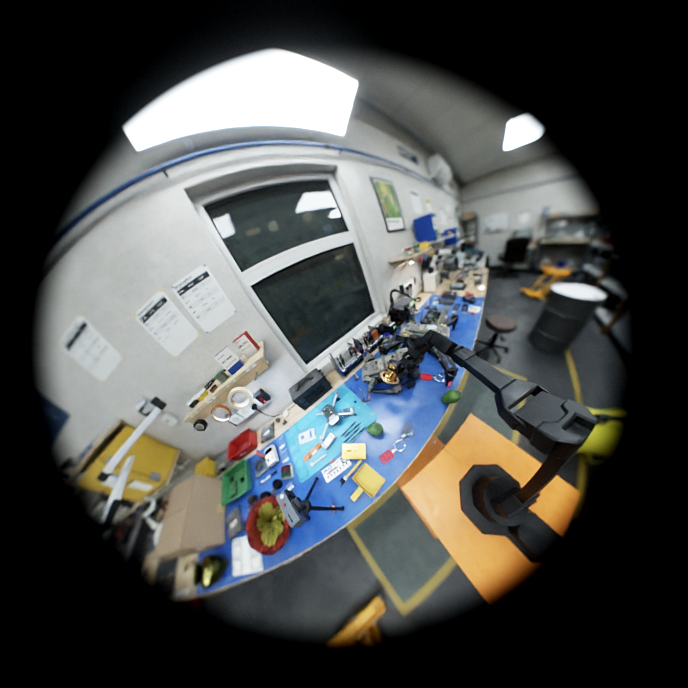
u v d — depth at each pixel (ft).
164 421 1.299
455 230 4.228
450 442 1.047
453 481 0.743
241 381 1.415
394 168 2.145
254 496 1.298
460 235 7.063
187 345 1.447
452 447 0.996
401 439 1.457
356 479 1.261
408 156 2.146
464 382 3.267
